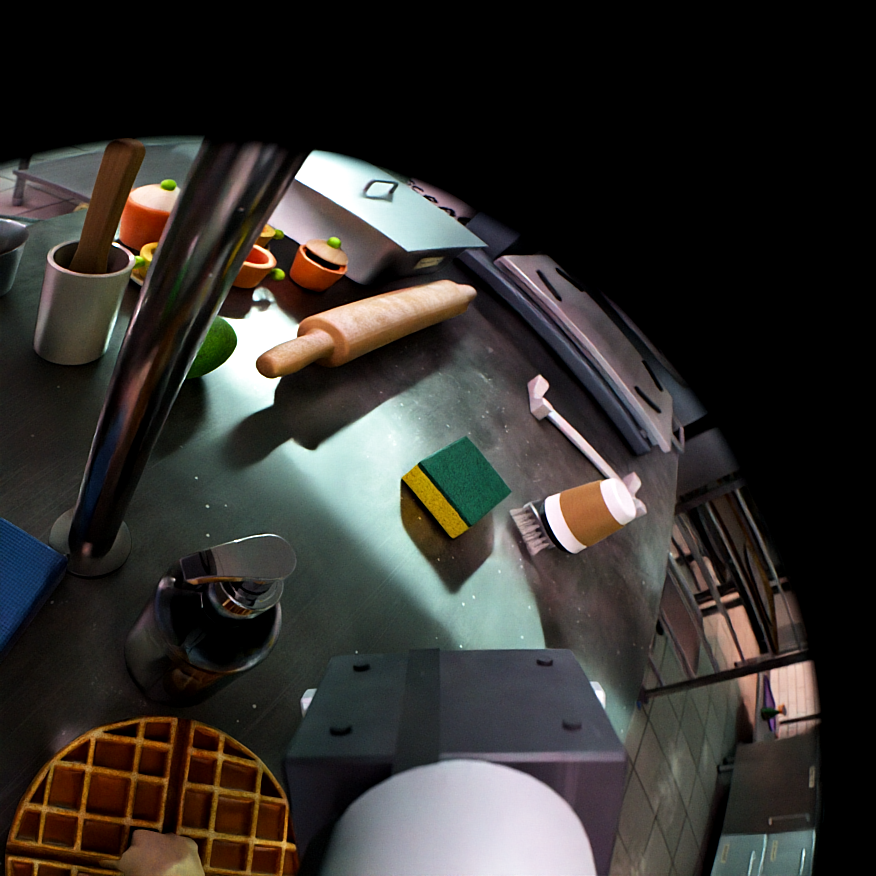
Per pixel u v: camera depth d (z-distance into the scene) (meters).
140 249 0.388
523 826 0.099
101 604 0.353
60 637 0.344
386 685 0.179
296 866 0.358
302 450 0.409
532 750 0.126
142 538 0.364
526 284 0.526
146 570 0.363
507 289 0.557
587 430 0.583
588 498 0.405
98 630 0.351
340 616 0.401
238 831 0.352
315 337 0.368
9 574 0.312
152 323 0.156
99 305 0.298
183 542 0.372
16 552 0.314
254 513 0.390
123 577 0.358
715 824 2.132
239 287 0.417
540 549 0.477
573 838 0.102
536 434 0.525
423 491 0.425
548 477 0.516
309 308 0.440
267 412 0.404
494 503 0.426
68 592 0.348
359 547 0.413
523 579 0.470
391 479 0.433
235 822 0.352
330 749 0.152
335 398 0.428
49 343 0.335
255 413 0.401
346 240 0.413
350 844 0.119
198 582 0.219
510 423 0.509
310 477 0.408
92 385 0.365
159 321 0.154
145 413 0.208
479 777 0.113
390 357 0.461
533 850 0.093
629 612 0.537
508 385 0.526
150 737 0.342
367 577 0.412
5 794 0.328
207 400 0.390
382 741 0.148
